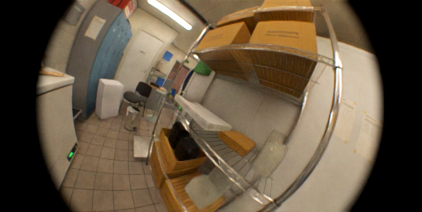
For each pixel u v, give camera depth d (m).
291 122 0.416
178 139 0.690
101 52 0.433
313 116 0.305
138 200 0.329
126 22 0.559
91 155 0.277
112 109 0.940
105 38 0.365
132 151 0.821
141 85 1.673
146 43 1.502
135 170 0.616
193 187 0.352
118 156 0.586
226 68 0.663
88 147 0.294
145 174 0.664
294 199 0.185
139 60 1.599
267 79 0.457
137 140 0.993
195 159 0.590
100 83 0.627
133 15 0.830
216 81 0.989
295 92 0.349
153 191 0.526
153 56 1.806
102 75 0.701
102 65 0.593
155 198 0.460
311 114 0.319
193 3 0.775
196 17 1.082
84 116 0.415
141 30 1.219
